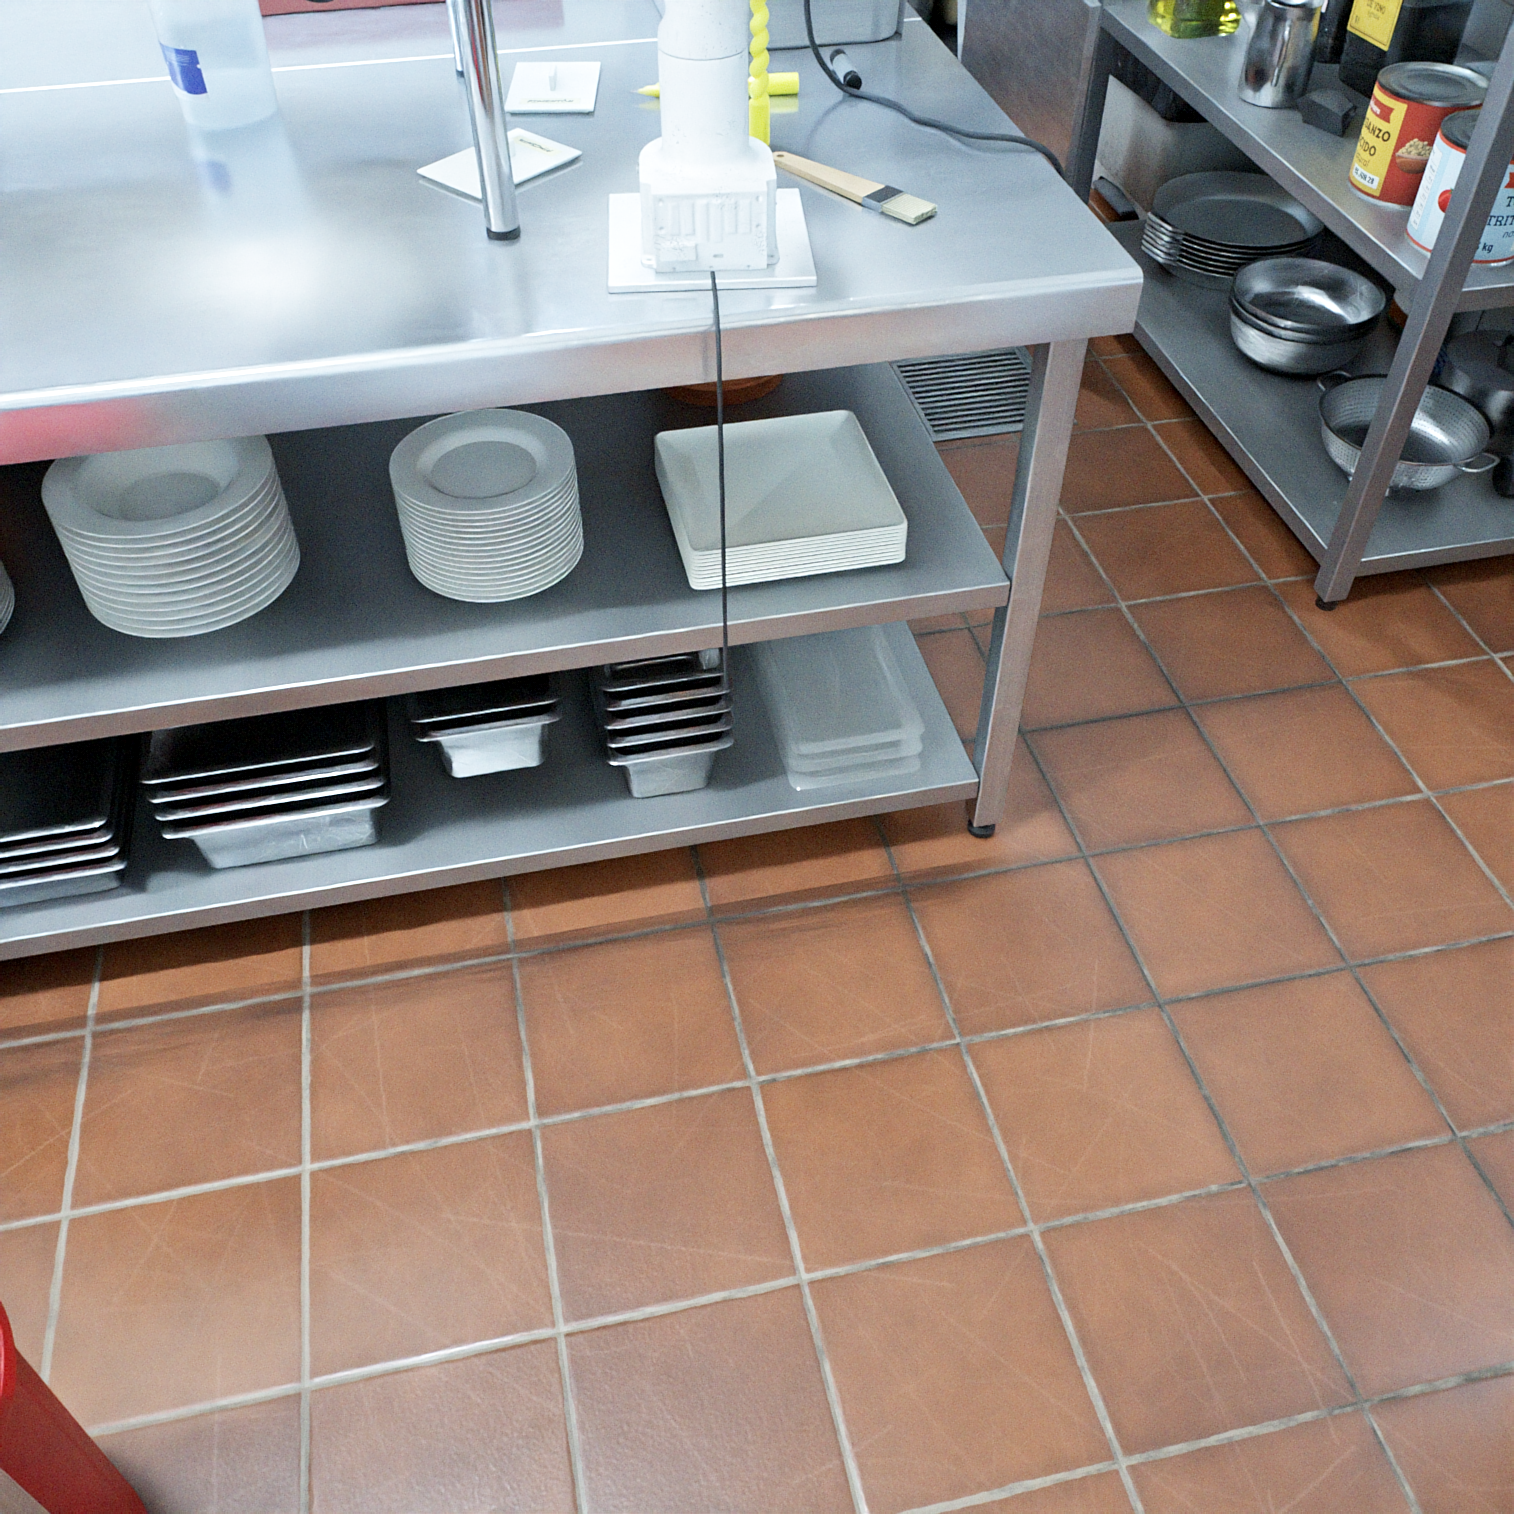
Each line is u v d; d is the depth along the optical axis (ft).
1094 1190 5.170
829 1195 5.158
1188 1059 5.560
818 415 5.736
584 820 5.898
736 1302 4.879
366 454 5.909
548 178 4.876
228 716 4.939
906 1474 4.489
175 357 4.034
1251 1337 4.792
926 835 6.384
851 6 5.661
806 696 6.429
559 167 4.939
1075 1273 4.950
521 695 5.842
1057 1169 5.229
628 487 5.739
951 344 4.415
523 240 4.546
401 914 6.071
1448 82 6.635
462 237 4.562
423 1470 4.499
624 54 5.701
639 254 4.409
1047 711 6.953
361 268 4.413
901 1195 5.157
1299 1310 4.857
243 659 5.003
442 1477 4.484
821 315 4.252
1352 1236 5.045
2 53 5.717
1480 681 7.103
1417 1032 5.646
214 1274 4.951
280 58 5.674
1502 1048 5.593
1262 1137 5.320
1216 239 9.317
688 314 4.206
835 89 5.438
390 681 4.988
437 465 5.136
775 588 5.280
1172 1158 5.260
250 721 5.881
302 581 5.313
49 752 5.831
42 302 4.262
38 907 5.578
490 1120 5.374
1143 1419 4.605
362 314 4.208
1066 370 4.696
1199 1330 4.809
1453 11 7.403
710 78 4.051
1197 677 7.126
